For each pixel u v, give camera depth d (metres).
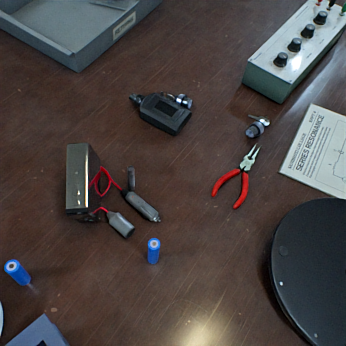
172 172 0.687
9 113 0.729
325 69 0.876
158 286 0.571
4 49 0.822
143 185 0.667
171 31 0.908
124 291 0.563
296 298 0.546
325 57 0.898
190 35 0.906
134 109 0.764
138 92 0.791
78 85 0.786
